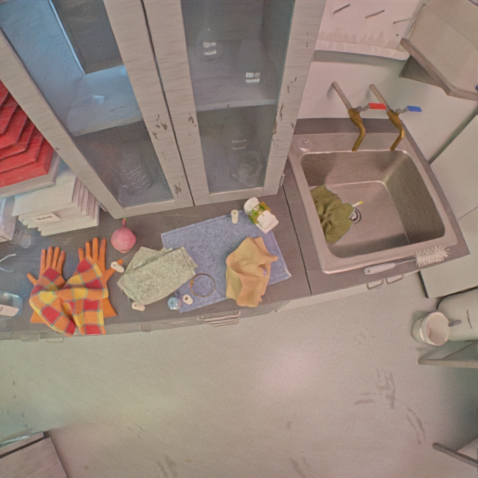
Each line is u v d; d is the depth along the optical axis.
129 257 0.724
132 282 0.657
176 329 1.491
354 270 0.729
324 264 0.730
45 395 1.259
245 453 1.216
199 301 0.681
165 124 0.467
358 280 0.718
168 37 0.304
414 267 0.737
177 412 1.299
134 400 1.309
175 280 0.676
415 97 0.886
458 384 1.344
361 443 1.230
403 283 1.634
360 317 1.543
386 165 1.021
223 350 1.454
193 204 0.785
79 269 0.692
